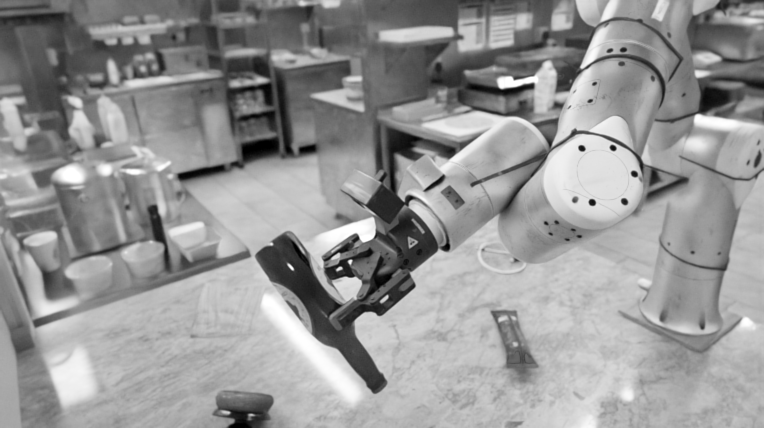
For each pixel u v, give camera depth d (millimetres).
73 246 1668
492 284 1293
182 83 4425
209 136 4706
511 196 684
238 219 3954
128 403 977
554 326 1129
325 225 3785
